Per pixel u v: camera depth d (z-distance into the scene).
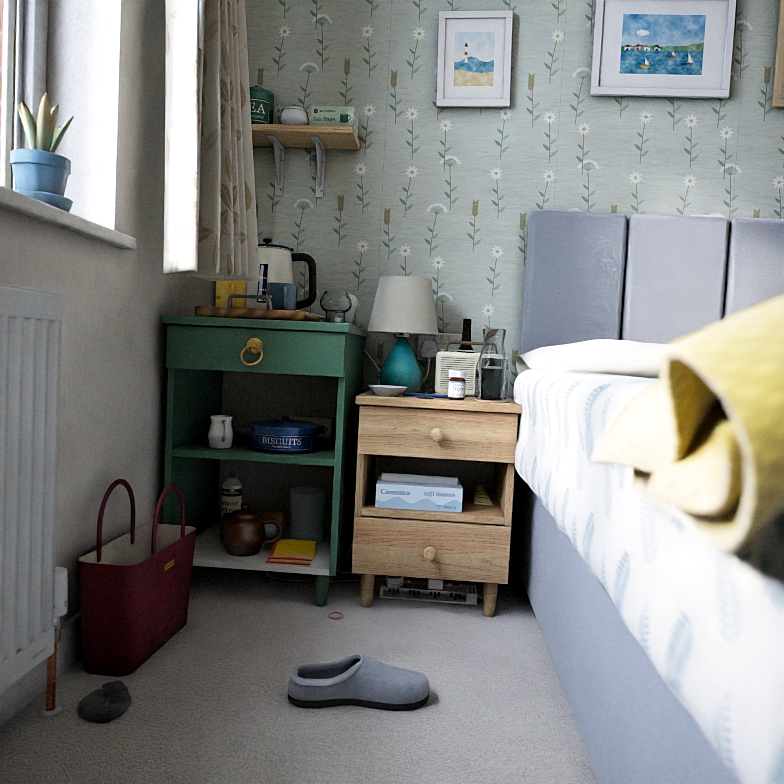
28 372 1.040
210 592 1.835
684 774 0.684
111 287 1.486
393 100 2.095
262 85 2.122
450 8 2.069
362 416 1.722
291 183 2.130
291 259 1.973
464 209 2.095
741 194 2.032
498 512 1.789
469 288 2.105
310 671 1.322
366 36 2.091
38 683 1.259
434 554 1.694
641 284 1.984
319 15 2.099
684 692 0.548
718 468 0.407
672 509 0.561
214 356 1.722
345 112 2.003
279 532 1.850
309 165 2.123
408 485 1.775
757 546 0.436
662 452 0.503
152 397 1.731
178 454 1.762
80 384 1.379
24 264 1.173
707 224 1.962
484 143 2.081
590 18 2.040
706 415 0.477
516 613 1.795
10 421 1.008
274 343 1.710
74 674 1.347
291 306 1.783
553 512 1.172
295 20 2.105
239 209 1.595
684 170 2.041
